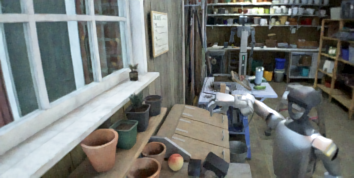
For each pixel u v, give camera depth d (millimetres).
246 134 2366
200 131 1509
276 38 5703
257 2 5538
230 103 950
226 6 5708
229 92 1844
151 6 1294
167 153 1116
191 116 1705
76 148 631
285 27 5582
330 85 4320
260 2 5261
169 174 1002
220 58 4978
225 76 2635
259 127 3152
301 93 815
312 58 5147
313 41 5338
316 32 5463
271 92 2206
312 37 5518
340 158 2290
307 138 821
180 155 1044
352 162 2191
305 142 818
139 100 809
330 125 3102
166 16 1541
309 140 811
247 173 994
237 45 5700
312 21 5175
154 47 1283
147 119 835
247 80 2594
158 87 1501
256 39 5807
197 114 1765
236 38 5895
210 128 1584
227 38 5939
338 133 2850
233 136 2905
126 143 686
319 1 4987
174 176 988
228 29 5867
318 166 2193
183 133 1434
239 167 1041
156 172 824
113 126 706
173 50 1949
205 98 2061
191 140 1373
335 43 4737
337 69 3962
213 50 4940
